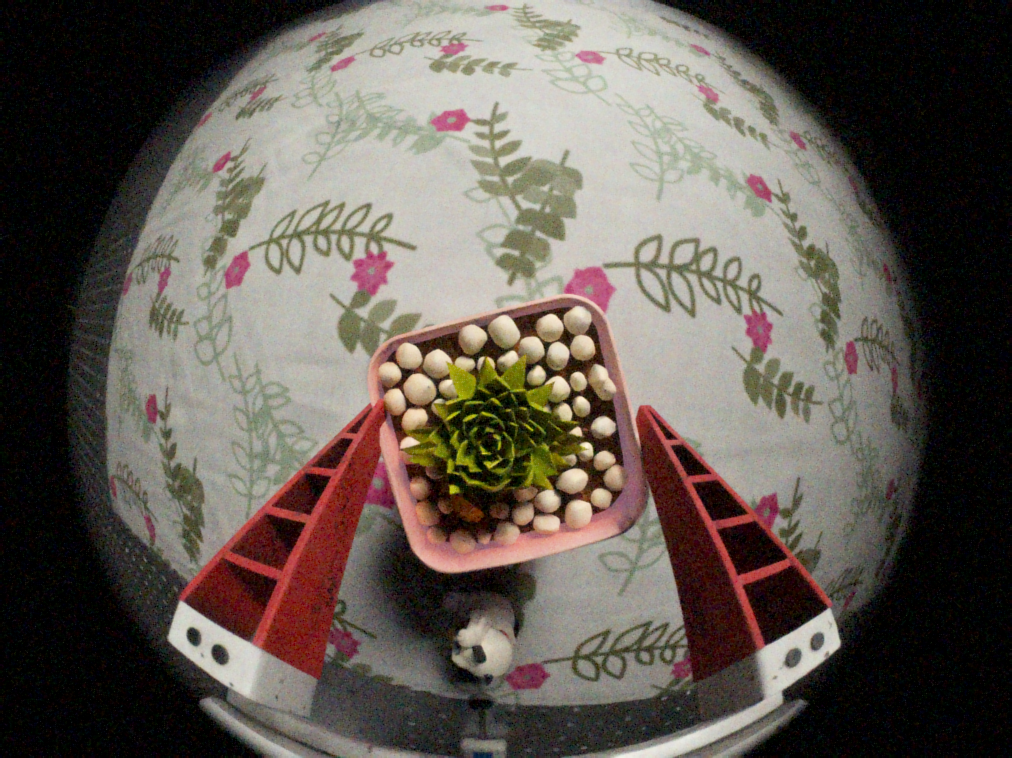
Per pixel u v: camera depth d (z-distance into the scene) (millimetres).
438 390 114
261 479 188
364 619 179
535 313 114
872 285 190
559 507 115
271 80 230
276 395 193
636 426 104
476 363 114
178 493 188
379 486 187
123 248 220
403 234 200
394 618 179
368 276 198
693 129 206
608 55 216
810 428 182
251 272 202
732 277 193
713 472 77
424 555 104
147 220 219
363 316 196
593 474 115
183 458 191
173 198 218
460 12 230
